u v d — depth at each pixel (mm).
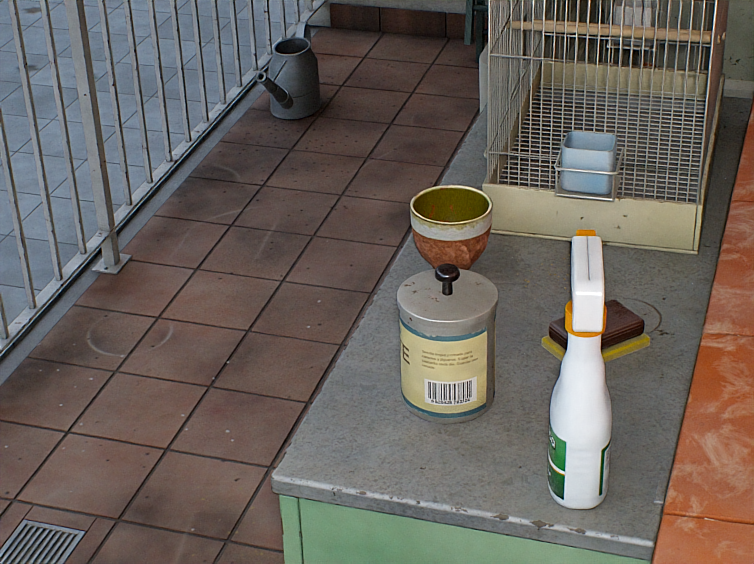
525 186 1681
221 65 3729
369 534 1314
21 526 2538
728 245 1398
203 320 3081
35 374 2931
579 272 1161
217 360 2953
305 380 2884
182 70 3507
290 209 3486
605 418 1215
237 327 3054
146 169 3404
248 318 3082
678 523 1062
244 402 2827
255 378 2895
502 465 1309
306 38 4028
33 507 2581
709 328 1278
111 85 3177
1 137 2766
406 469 1308
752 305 1303
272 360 2947
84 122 3099
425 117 3897
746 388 1196
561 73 1927
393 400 1398
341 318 3072
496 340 1479
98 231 3232
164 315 3103
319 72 4176
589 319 1153
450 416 1357
